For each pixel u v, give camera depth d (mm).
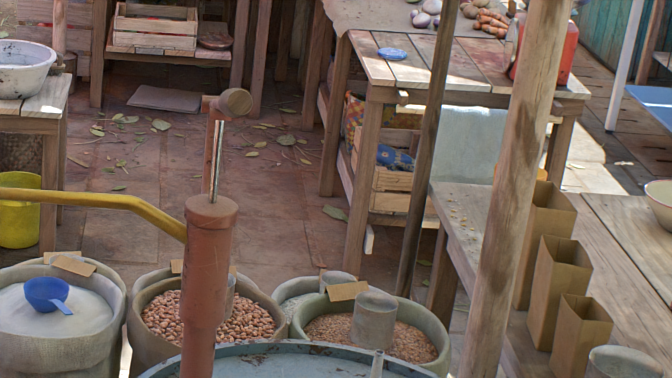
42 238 3716
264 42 4986
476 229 2323
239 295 2214
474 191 2504
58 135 3589
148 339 2021
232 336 2050
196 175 4479
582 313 1825
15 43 3755
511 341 1920
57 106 3551
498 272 1762
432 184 2526
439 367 2005
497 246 1750
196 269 1326
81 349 2013
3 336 2004
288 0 5485
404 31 3894
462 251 2236
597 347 1700
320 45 4860
